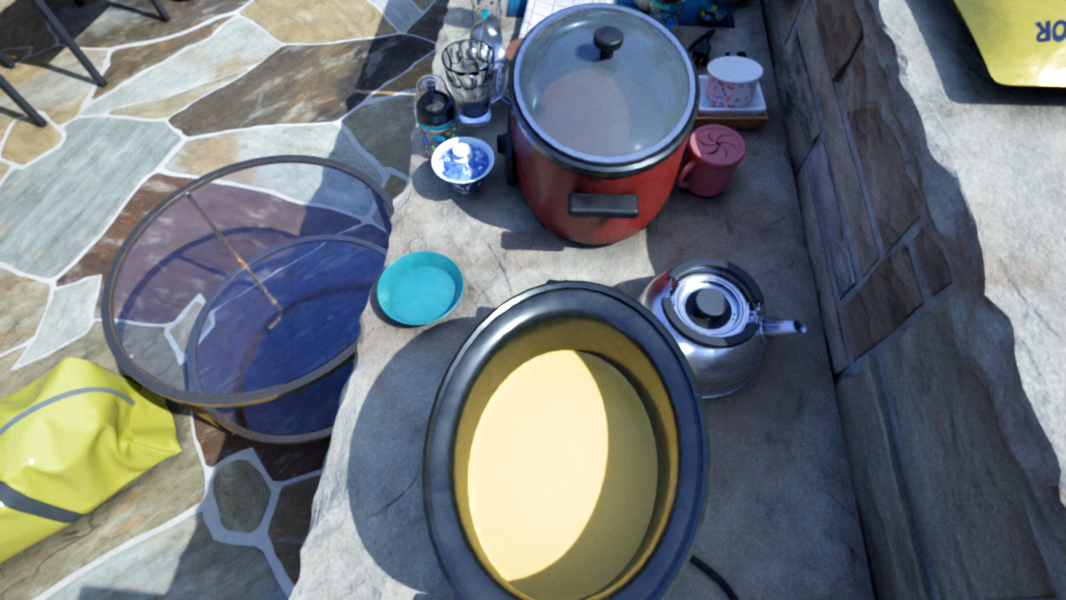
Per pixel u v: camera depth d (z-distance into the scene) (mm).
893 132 601
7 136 2246
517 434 606
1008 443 416
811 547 630
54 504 1380
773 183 902
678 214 870
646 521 561
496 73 1037
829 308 763
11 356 1757
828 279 781
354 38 2558
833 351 741
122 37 2561
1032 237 476
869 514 626
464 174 829
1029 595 422
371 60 2476
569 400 625
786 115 960
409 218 866
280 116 2299
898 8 639
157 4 2543
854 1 726
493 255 831
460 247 838
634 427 610
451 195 889
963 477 496
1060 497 373
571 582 534
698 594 607
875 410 629
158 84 2398
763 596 606
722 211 873
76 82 2406
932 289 560
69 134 2247
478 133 958
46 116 2304
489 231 853
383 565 621
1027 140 534
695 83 754
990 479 467
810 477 669
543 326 598
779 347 755
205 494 1549
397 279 803
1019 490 435
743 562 623
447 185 900
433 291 793
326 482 666
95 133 2250
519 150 773
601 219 758
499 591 455
